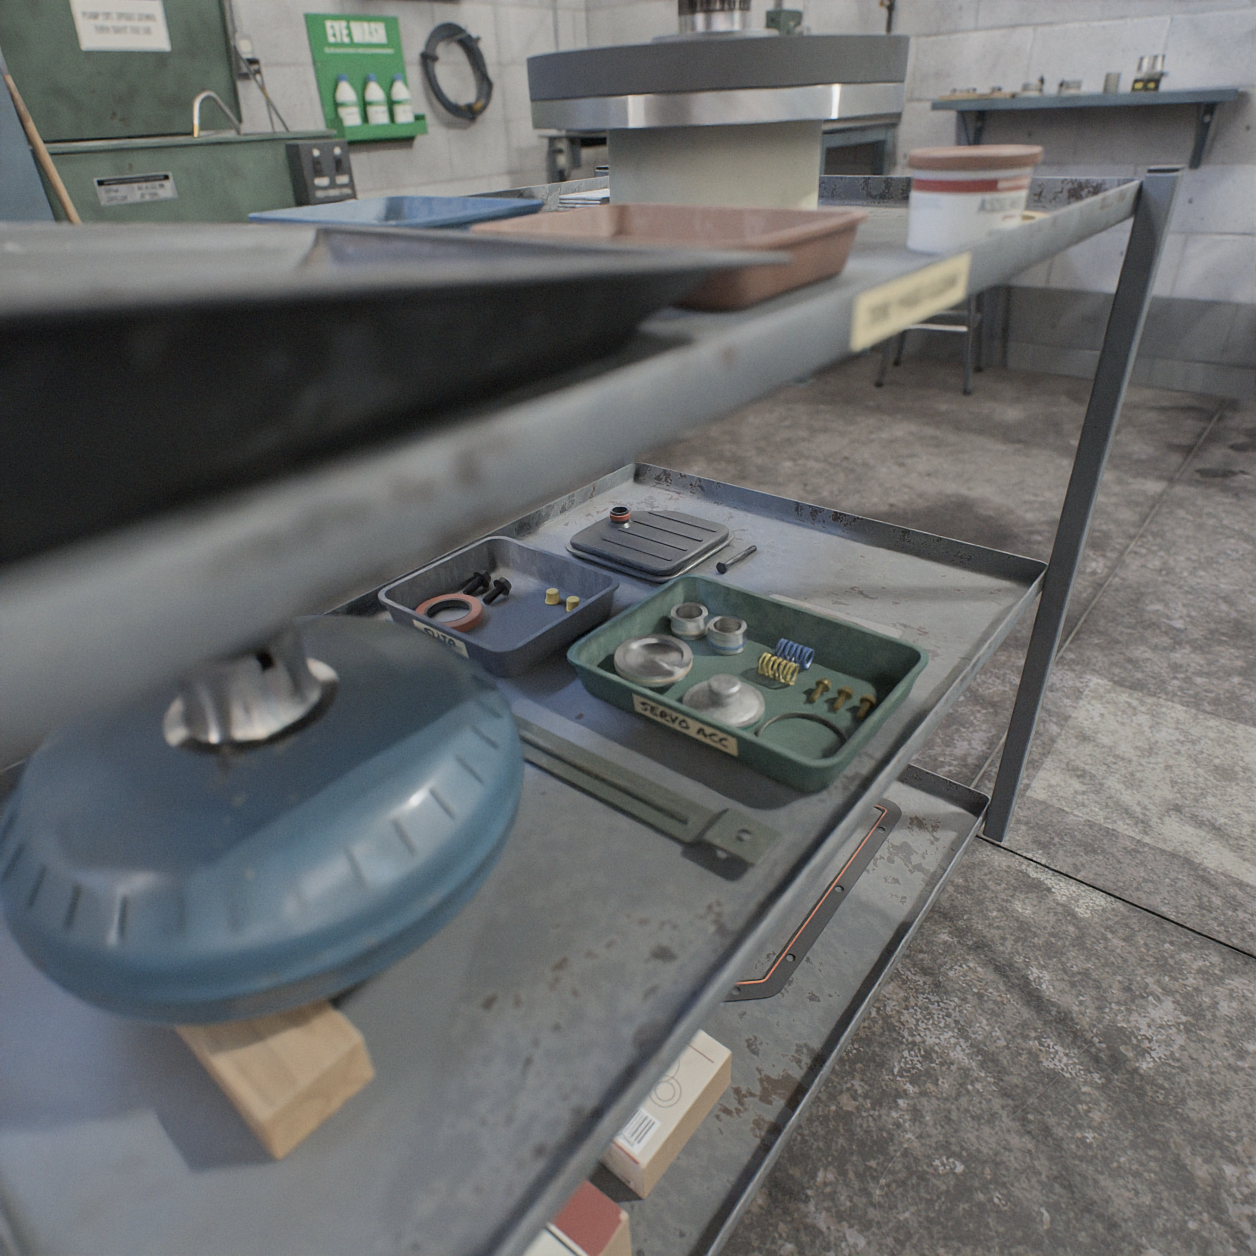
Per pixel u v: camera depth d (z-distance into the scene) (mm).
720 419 2986
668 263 306
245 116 2865
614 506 1136
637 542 990
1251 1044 984
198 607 175
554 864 603
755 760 666
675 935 547
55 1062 491
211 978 414
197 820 437
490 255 462
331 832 437
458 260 476
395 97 3190
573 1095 462
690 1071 758
